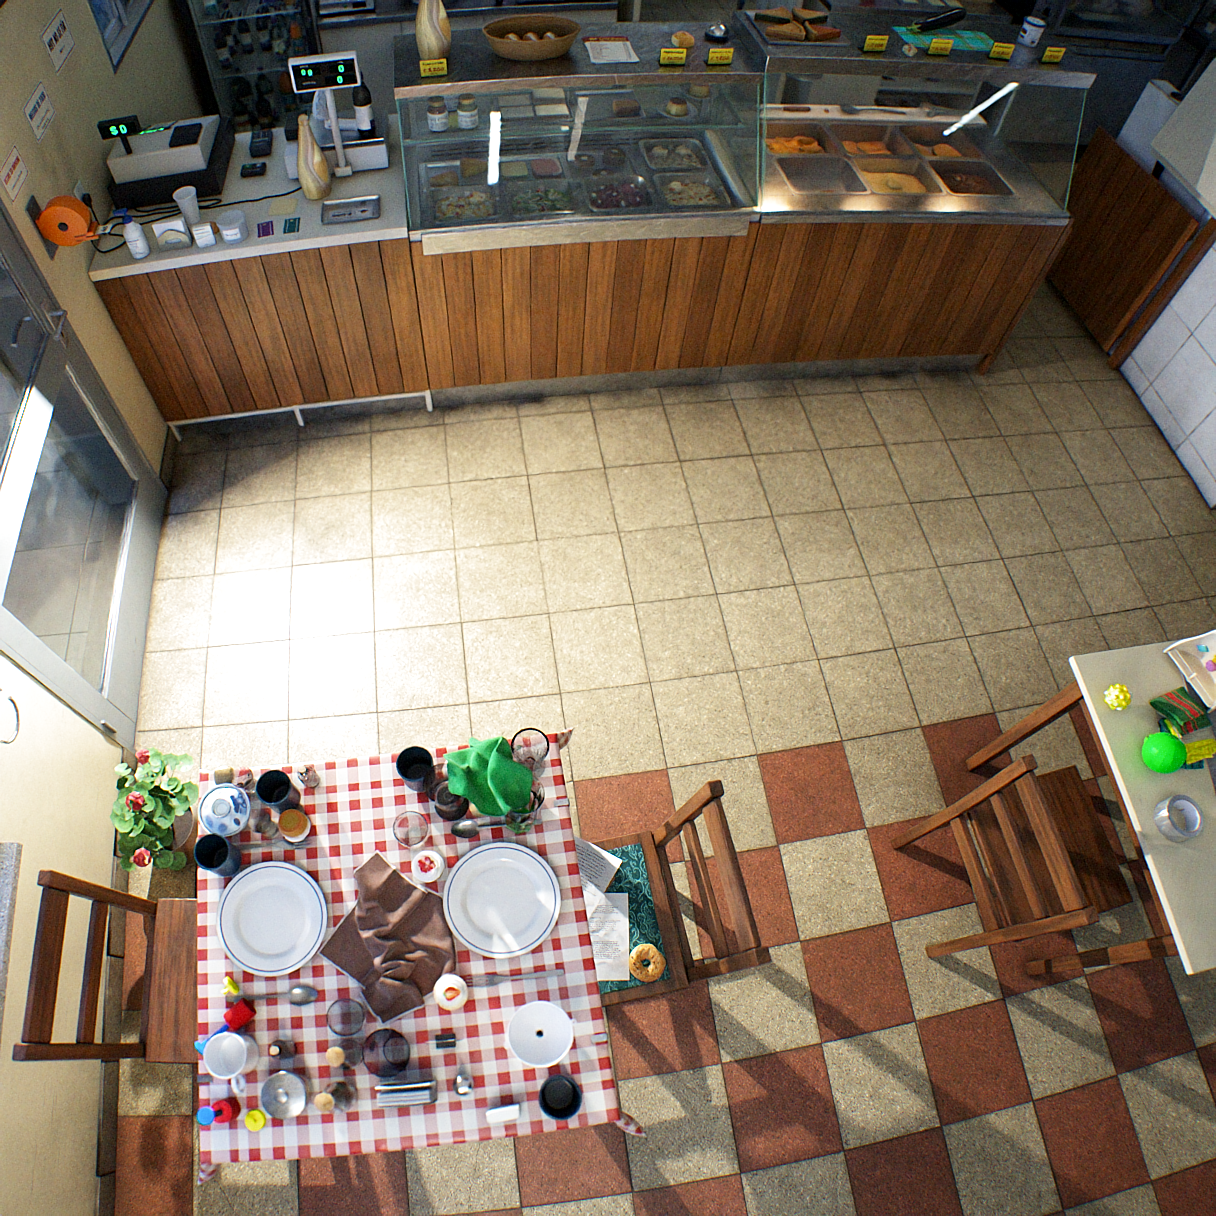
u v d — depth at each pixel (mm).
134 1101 1961
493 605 2813
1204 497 3027
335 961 1524
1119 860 2260
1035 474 3102
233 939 1529
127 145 2458
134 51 2873
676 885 2299
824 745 2518
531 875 1608
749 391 3337
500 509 3027
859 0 3679
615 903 1861
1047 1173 1806
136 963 2169
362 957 1529
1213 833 1592
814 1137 1904
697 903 2268
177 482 3123
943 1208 1782
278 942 1537
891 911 2226
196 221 2562
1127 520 2974
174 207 2619
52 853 1913
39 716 1959
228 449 3209
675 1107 1965
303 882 1594
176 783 2088
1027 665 2643
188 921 1834
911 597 2802
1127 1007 2022
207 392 3006
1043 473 3105
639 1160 1894
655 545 2935
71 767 2089
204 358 2857
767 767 2487
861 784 2444
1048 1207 1760
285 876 1601
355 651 2725
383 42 3641
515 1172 1884
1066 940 2141
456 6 3552
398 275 2664
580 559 2907
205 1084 1390
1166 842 1589
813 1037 2048
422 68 2302
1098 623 2724
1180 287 2994
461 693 2641
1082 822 1910
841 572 2863
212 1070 1341
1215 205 2666
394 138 2813
